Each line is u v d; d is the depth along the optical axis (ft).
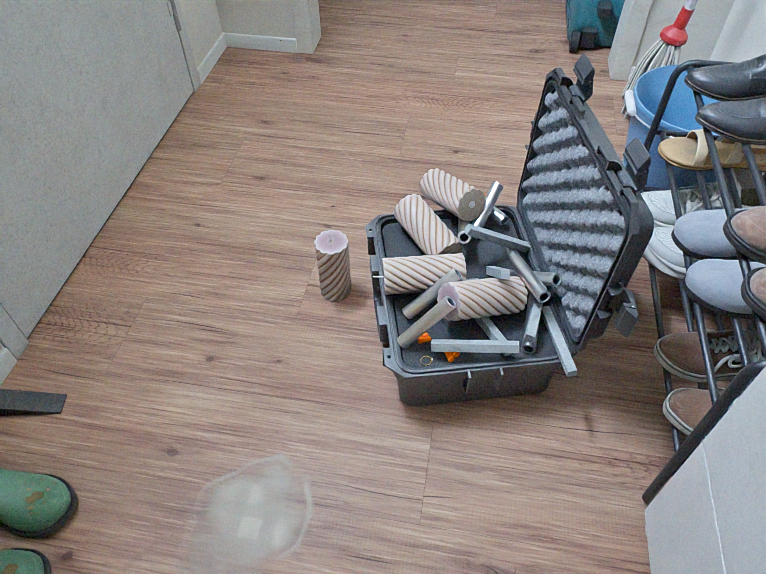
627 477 3.527
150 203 5.068
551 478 3.526
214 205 5.047
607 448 3.644
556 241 3.714
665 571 2.818
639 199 2.911
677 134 4.180
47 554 3.274
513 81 6.223
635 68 5.713
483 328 3.668
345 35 6.852
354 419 3.777
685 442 2.922
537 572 3.199
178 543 3.306
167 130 5.718
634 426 3.735
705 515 2.487
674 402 3.248
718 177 3.126
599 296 3.156
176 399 3.876
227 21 6.509
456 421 3.764
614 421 3.757
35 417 3.801
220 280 4.518
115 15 4.679
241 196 5.117
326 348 4.120
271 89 6.157
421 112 5.883
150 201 5.084
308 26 6.364
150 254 4.693
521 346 3.638
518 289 3.640
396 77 6.286
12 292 3.967
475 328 3.726
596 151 3.065
